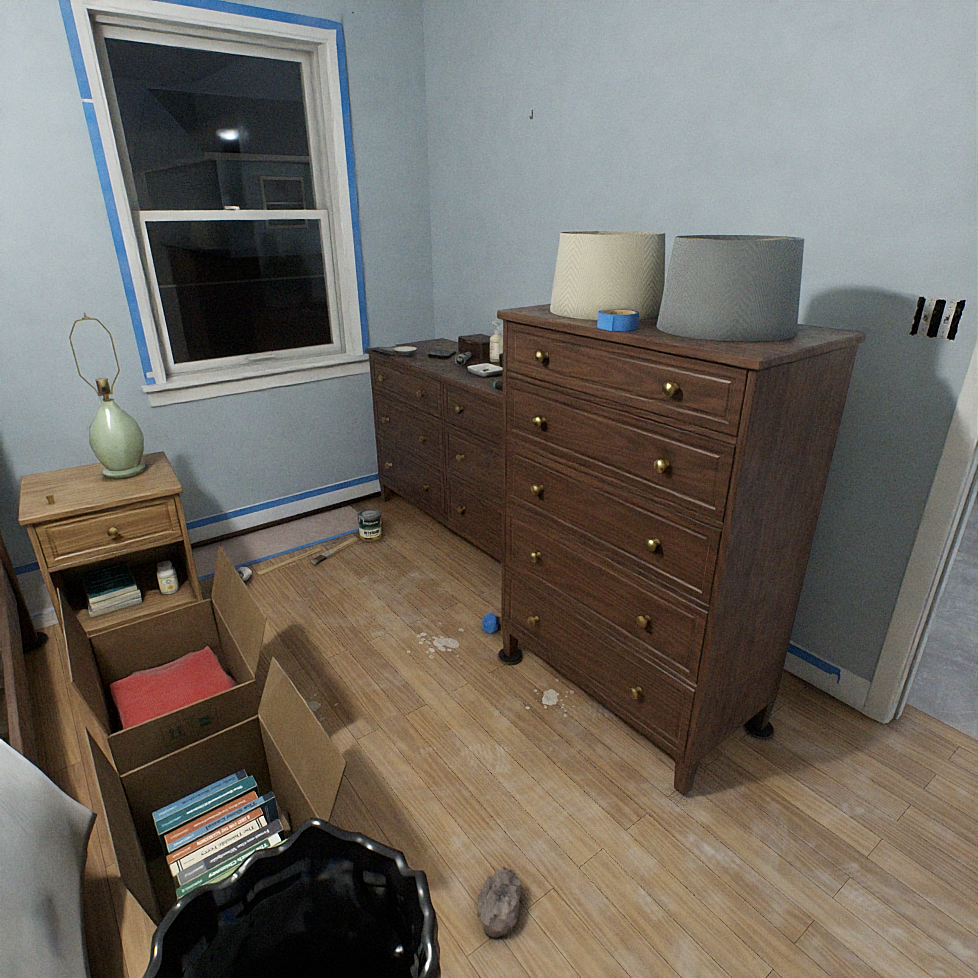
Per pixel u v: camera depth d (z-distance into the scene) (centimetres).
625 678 175.9
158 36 244.0
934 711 200.7
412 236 320.7
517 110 256.7
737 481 132.0
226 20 244.4
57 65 220.5
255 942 108.9
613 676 179.8
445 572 277.7
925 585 176.5
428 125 305.7
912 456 172.0
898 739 190.5
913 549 176.1
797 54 170.0
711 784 175.8
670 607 156.0
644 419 147.4
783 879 151.0
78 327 248.6
